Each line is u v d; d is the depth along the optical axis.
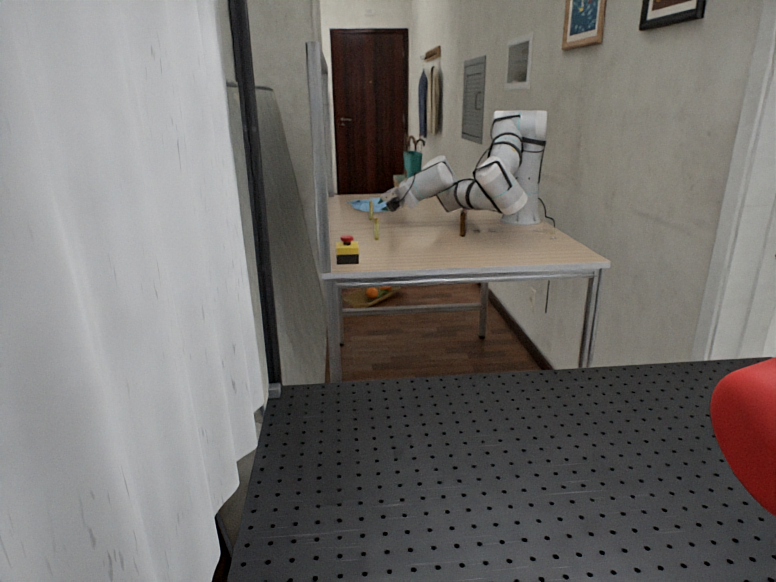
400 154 7.361
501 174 1.690
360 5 6.681
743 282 1.384
